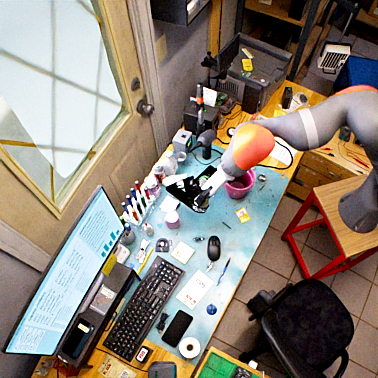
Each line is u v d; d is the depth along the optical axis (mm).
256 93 1267
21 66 676
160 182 1331
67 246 778
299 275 2080
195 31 1292
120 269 1133
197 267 1285
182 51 1302
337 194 1439
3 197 882
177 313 1245
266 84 1241
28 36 642
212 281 1270
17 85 699
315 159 1664
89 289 1035
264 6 1508
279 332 1288
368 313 2008
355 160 1591
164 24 1057
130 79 1136
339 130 1634
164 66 1249
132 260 1303
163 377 1049
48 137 926
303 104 1431
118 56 969
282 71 1301
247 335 2022
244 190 1214
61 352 1085
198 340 1230
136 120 1370
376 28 2342
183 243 1297
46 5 635
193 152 1390
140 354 1127
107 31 853
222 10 1363
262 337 2015
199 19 1257
